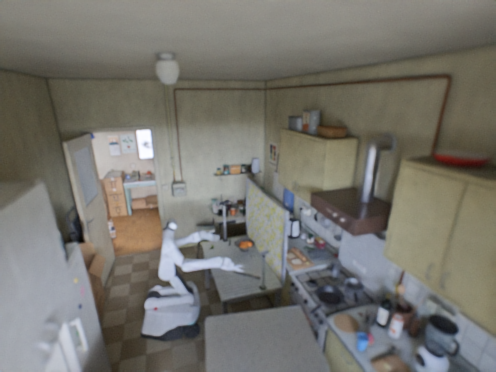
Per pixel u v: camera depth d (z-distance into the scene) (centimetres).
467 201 124.5
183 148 409.7
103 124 365.5
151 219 572.4
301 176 275.8
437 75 163.0
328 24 97.6
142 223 554.1
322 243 294.1
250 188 326.3
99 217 372.2
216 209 418.3
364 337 177.6
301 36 117.0
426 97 171.2
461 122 152.9
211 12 83.7
